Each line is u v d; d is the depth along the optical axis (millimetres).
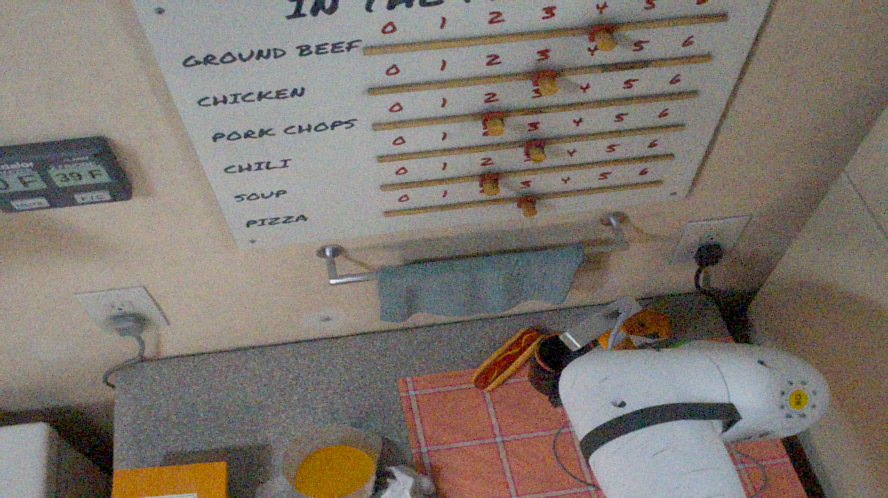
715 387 746
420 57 864
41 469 1286
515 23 841
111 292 1194
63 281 1160
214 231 1107
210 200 1046
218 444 1312
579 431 745
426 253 1238
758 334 1451
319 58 844
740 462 1297
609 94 960
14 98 847
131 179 987
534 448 1309
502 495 1266
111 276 1167
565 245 1278
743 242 1355
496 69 896
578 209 1169
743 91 1011
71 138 911
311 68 855
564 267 1198
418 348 1412
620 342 967
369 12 801
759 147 1121
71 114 879
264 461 1297
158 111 894
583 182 1111
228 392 1364
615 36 879
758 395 759
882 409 1128
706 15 869
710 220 1269
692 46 910
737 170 1163
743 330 1507
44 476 1284
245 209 1053
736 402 750
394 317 1252
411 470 1255
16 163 894
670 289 1470
